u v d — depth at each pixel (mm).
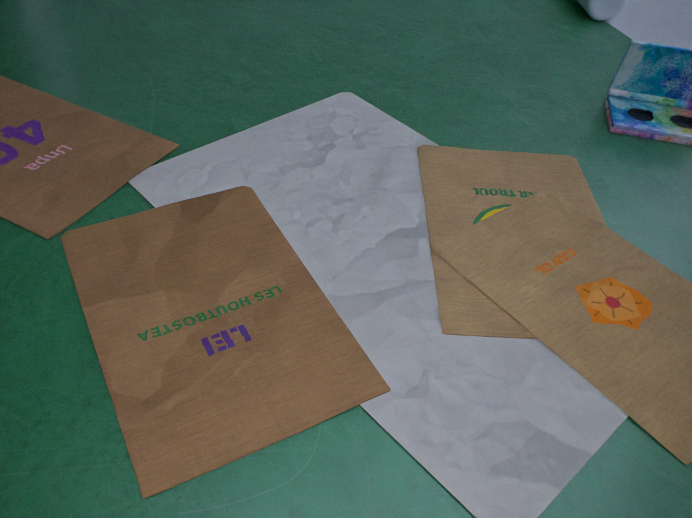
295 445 350
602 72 726
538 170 566
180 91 628
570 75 714
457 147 583
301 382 379
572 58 748
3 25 709
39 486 323
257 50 706
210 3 794
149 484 326
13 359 379
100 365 380
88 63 657
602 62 745
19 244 452
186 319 410
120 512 316
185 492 326
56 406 358
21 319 402
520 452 355
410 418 366
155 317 409
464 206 517
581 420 374
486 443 358
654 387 394
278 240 470
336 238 479
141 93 620
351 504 327
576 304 441
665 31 829
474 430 364
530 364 402
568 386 391
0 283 424
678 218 529
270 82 654
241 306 421
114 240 460
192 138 568
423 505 330
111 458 337
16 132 553
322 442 353
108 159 533
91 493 322
